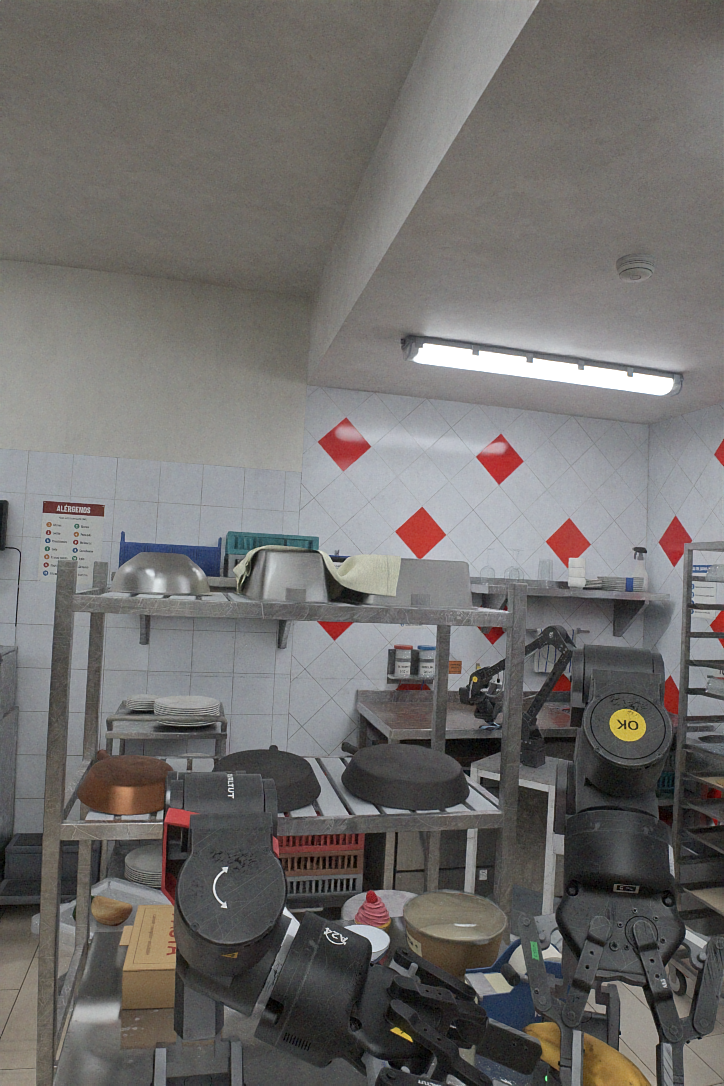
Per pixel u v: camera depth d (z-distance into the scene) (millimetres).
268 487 3460
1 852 2899
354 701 3520
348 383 3465
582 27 1130
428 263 2082
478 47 1349
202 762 1625
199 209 2696
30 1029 2117
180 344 3385
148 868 2815
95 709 1601
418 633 3612
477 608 1457
